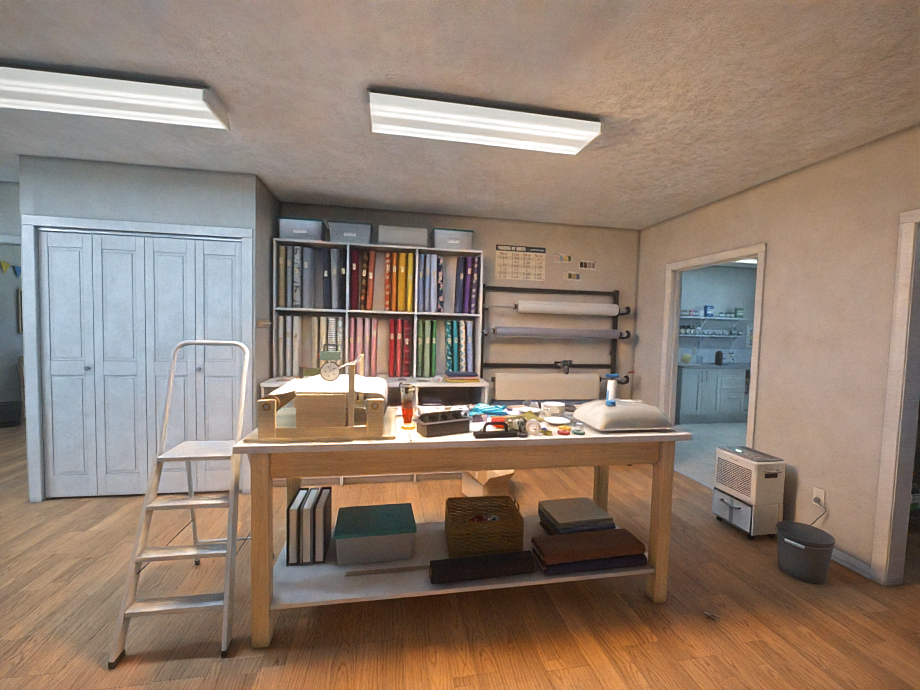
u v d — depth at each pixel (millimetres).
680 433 1942
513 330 3962
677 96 1903
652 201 3451
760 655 1690
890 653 1709
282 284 3533
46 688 1444
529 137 2160
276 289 3520
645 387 4300
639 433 1923
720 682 1554
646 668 1614
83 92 1821
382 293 3931
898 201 2158
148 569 2166
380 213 3923
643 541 2604
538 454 1878
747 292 6727
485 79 1817
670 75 1748
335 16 1463
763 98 1894
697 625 1860
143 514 1684
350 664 1598
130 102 1900
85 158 2819
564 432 1851
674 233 3896
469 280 3844
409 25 1499
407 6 1409
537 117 2016
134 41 1614
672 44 1558
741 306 6720
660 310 4082
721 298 6639
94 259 2915
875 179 2264
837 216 2460
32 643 1643
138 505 2909
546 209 3770
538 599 2018
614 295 4366
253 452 1571
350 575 1888
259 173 3040
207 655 1618
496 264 4163
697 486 3565
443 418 1862
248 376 3120
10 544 2354
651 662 1644
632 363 4516
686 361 6226
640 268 4422
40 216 2807
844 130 2161
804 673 1601
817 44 1528
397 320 3739
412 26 1504
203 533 2554
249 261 3076
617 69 1719
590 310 4110
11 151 2720
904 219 2122
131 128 2360
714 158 2565
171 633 1726
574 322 4360
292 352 3653
